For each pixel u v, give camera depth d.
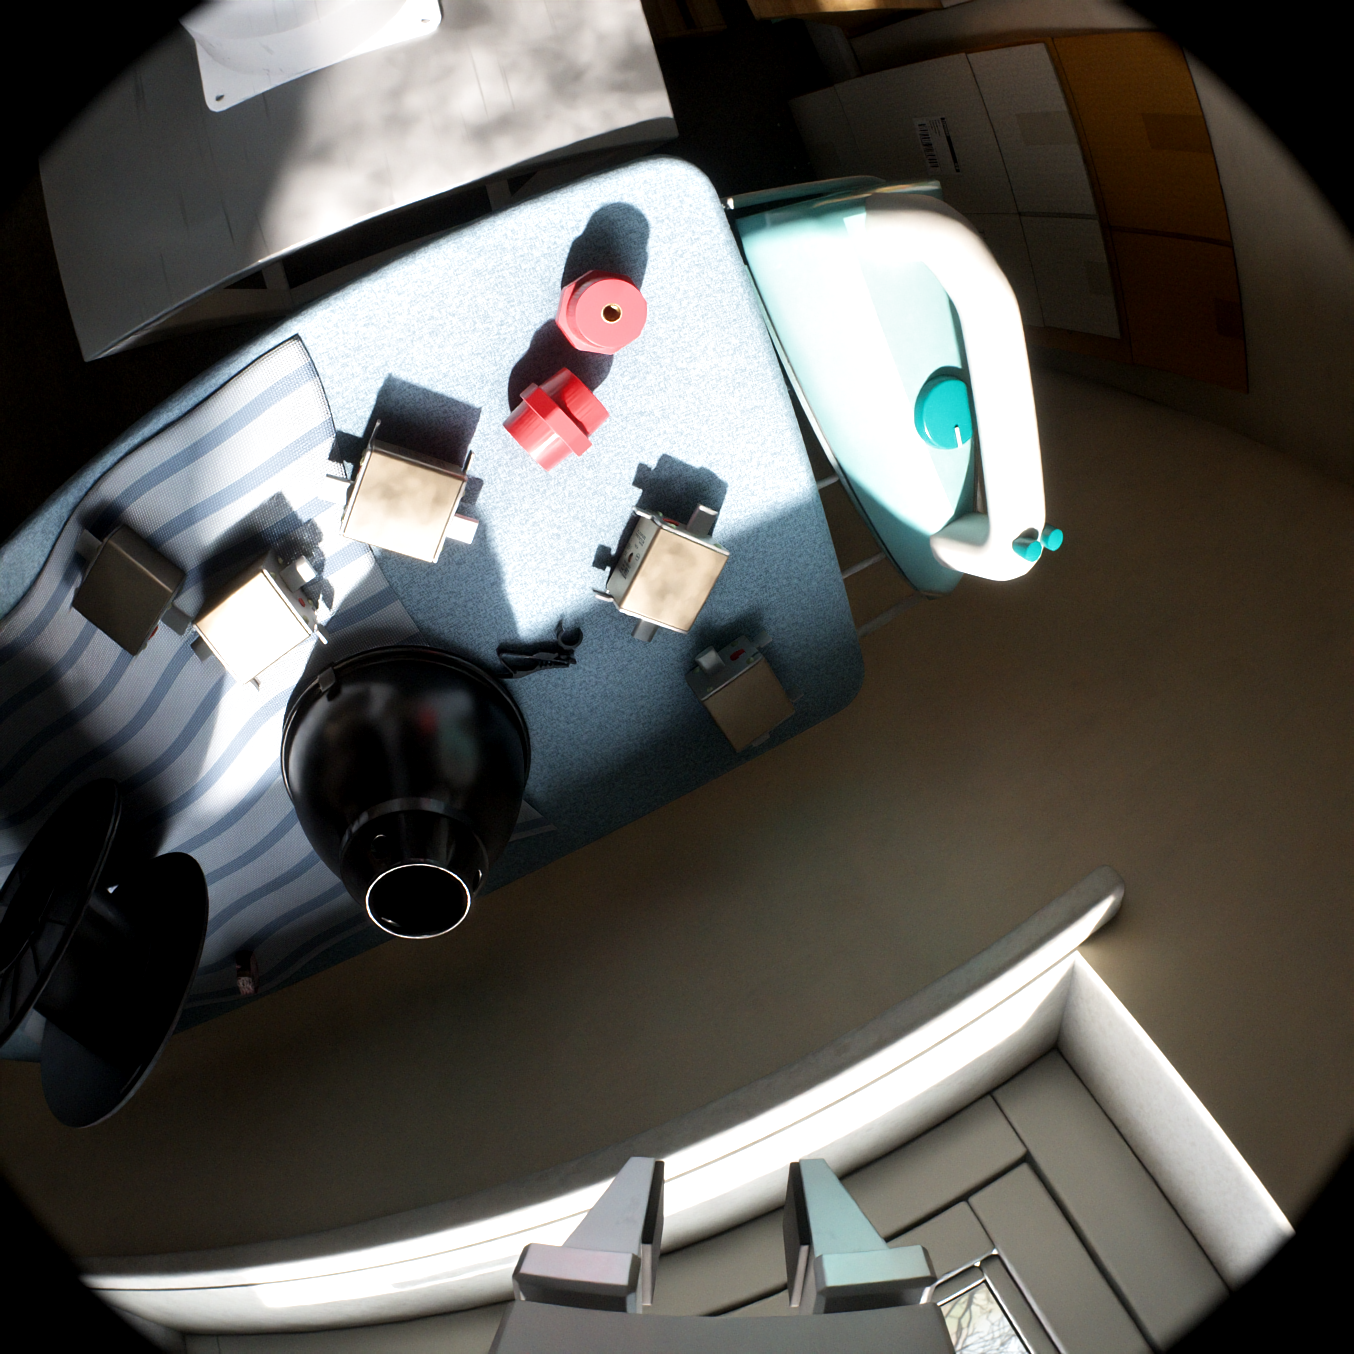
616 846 0.581
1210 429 0.731
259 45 0.189
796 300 0.341
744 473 0.409
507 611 0.406
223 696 0.371
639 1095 0.410
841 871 0.489
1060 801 0.459
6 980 0.237
